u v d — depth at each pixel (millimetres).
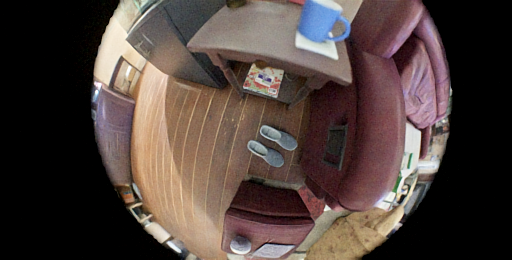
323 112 488
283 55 193
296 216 263
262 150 644
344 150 259
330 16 129
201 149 620
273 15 239
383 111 152
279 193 460
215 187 537
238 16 234
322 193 344
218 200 498
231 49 194
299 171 620
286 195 444
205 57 425
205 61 436
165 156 542
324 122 452
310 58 195
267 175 604
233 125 693
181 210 358
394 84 145
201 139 643
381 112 156
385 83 162
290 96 617
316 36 185
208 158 606
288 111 744
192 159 585
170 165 526
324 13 127
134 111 592
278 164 586
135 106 616
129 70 444
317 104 592
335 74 189
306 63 190
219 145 644
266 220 221
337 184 218
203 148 624
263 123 710
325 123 440
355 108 268
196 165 575
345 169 220
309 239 336
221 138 660
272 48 197
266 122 713
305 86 357
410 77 141
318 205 512
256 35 207
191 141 628
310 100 779
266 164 628
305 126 719
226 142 655
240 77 803
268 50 194
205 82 642
